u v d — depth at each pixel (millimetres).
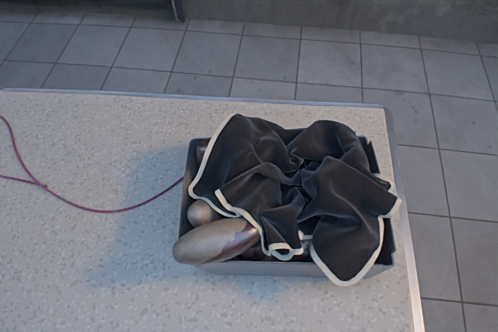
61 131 579
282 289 442
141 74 1672
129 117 591
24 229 490
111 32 1838
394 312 425
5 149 563
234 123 437
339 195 385
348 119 579
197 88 1619
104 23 1879
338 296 437
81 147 561
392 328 416
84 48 1779
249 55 1725
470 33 1714
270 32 1809
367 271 378
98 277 455
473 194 1313
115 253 471
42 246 477
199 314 429
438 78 1622
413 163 1388
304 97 1578
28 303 438
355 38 1773
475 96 1563
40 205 509
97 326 424
